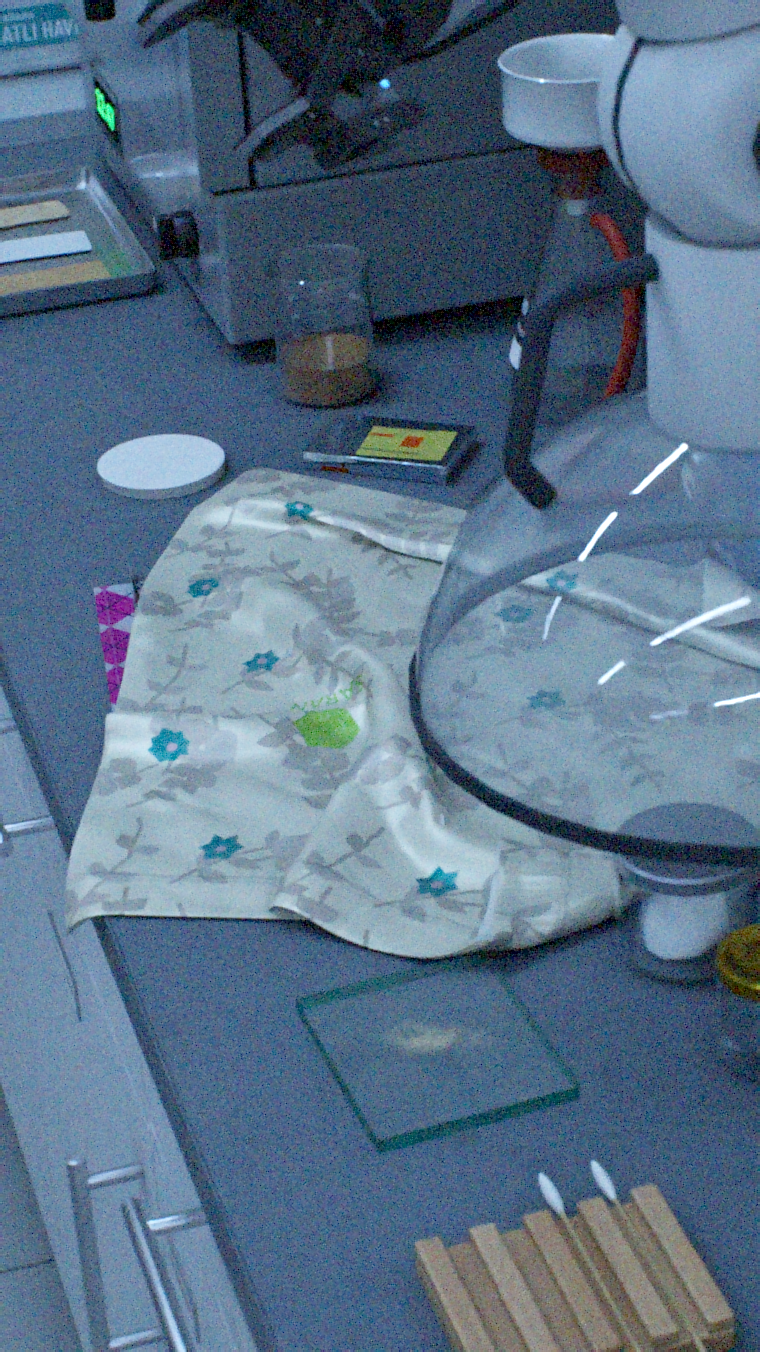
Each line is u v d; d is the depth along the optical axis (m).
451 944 1.453
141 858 1.538
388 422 1.975
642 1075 1.357
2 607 1.799
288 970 1.446
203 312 2.197
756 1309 1.215
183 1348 1.365
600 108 1.120
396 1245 1.263
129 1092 1.712
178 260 2.218
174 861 1.534
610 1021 1.395
